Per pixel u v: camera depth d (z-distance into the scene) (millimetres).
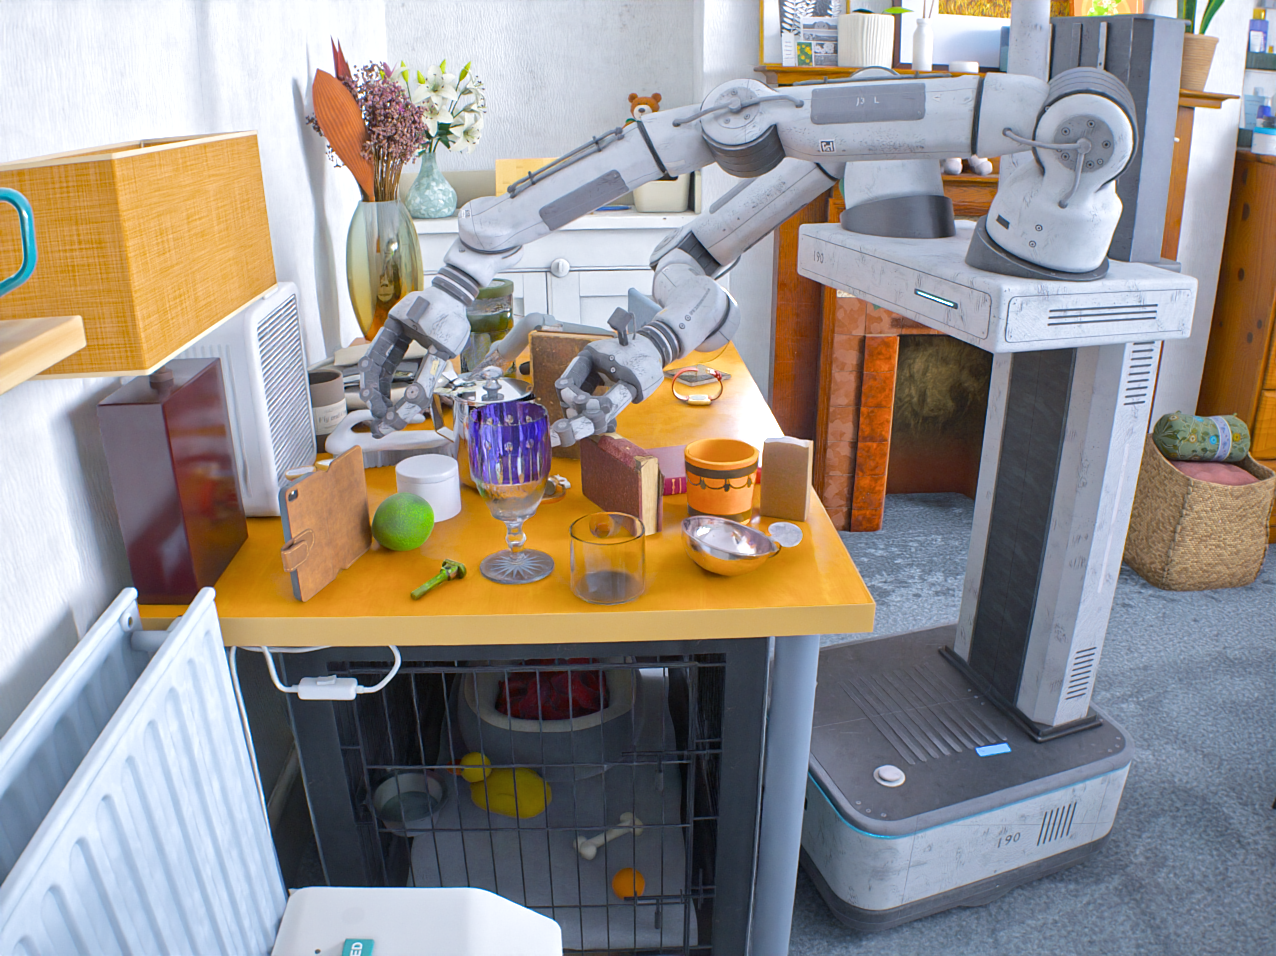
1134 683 2091
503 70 2576
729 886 1314
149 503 950
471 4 2506
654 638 1001
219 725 950
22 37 823
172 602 993
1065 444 1392
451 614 984
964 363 2915
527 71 2580
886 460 2783
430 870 1582
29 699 851
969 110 1045
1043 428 1436
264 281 1097
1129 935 1425
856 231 1412
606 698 1912
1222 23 2353
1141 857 1587
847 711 1607
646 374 1201
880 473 2787
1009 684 1583
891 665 1733
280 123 1653
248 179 1044
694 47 2543
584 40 2556
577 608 996
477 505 1239
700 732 1905
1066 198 1033
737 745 1220
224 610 987
